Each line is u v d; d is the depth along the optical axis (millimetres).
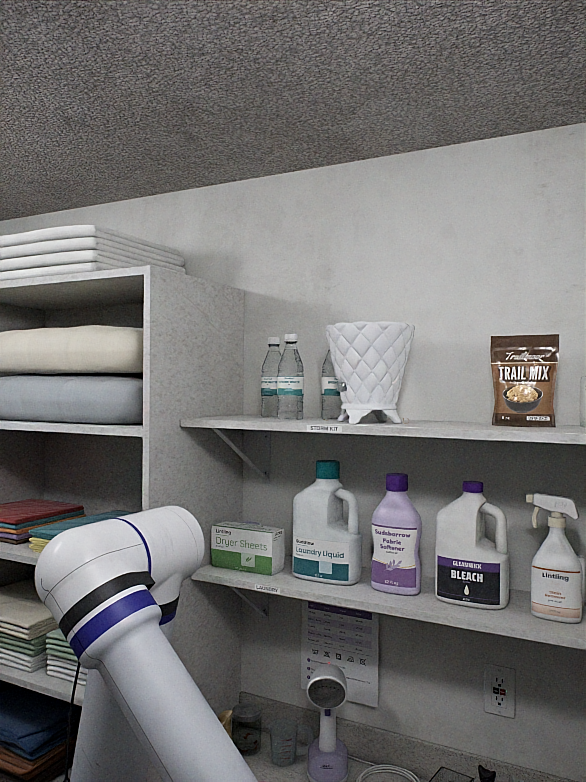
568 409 1404
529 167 1441
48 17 1009
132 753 1063
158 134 1474
